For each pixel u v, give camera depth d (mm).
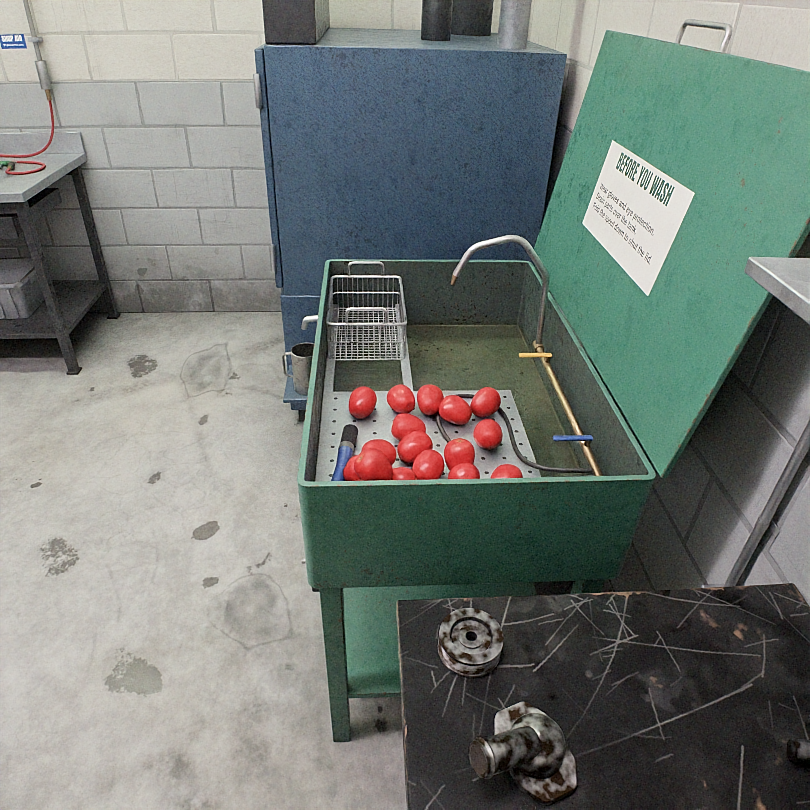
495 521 1070
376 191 2087
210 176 3067
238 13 2661
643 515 1532
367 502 1024
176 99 2849
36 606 1849
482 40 2222
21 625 1791
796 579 968
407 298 1868
